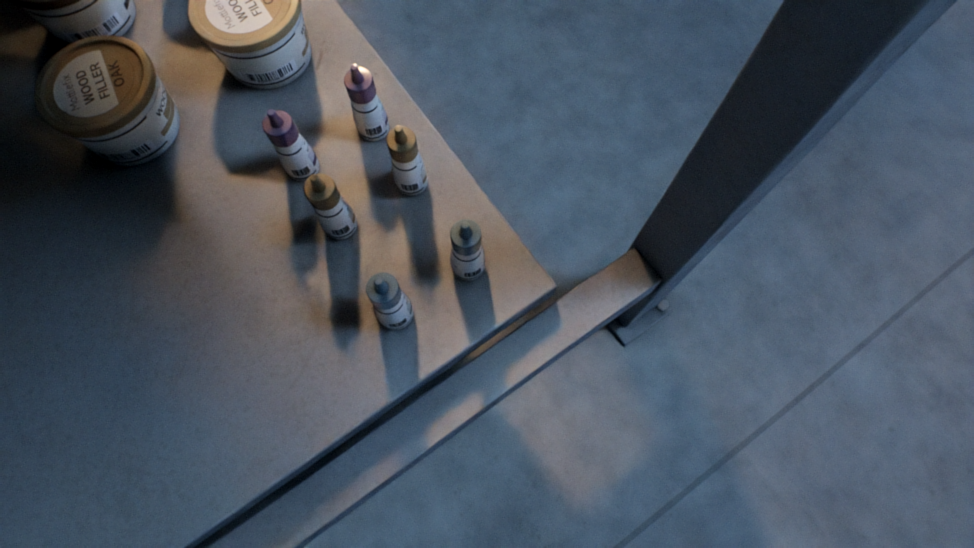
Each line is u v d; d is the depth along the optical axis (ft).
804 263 2.427
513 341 1.716
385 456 1.611
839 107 0.995
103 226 1.749
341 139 1.848
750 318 2.349
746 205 1.340
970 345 2.313
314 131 1.857
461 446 2.185
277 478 1.516
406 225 1.750
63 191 1.788
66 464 1.526
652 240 1.702
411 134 1.578
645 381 2.265
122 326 1.648
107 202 1.775
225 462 1.529
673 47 2.788
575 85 2.718
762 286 2.394
